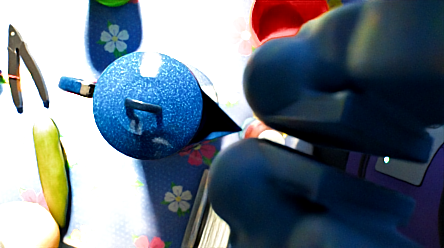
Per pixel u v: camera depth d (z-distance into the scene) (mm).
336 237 60
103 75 267
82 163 448
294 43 85
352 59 71
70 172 448
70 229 451
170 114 261
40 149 403
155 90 258
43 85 432
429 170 403
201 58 450
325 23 84
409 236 442
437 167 393
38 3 434
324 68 78
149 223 457
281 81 82
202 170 457
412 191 423
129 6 441
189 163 456
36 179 446
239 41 451
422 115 71
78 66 441
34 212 392
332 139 88
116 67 265
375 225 72
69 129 445
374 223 73
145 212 456
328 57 78
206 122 334
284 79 81
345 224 63
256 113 93
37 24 436
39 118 403
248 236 82
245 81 91
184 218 459
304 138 100
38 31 436
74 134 445
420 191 408
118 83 259
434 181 388
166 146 269
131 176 452
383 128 71
